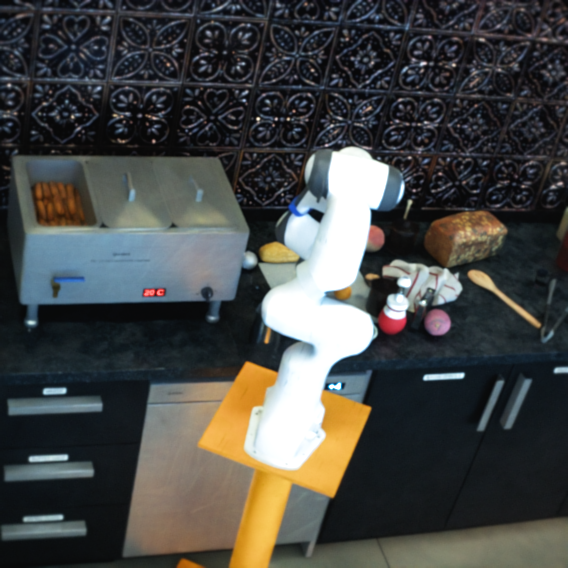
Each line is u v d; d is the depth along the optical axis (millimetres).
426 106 3549
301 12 3229
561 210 3975
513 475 3777
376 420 3412
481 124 3648
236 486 3432
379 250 3650
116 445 3186
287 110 3419
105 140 3318
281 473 2762
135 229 2937
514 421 3598
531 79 3585
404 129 3581
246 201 3590
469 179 3774
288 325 2661
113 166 3133
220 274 3085
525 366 3446
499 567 3904
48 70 3124
